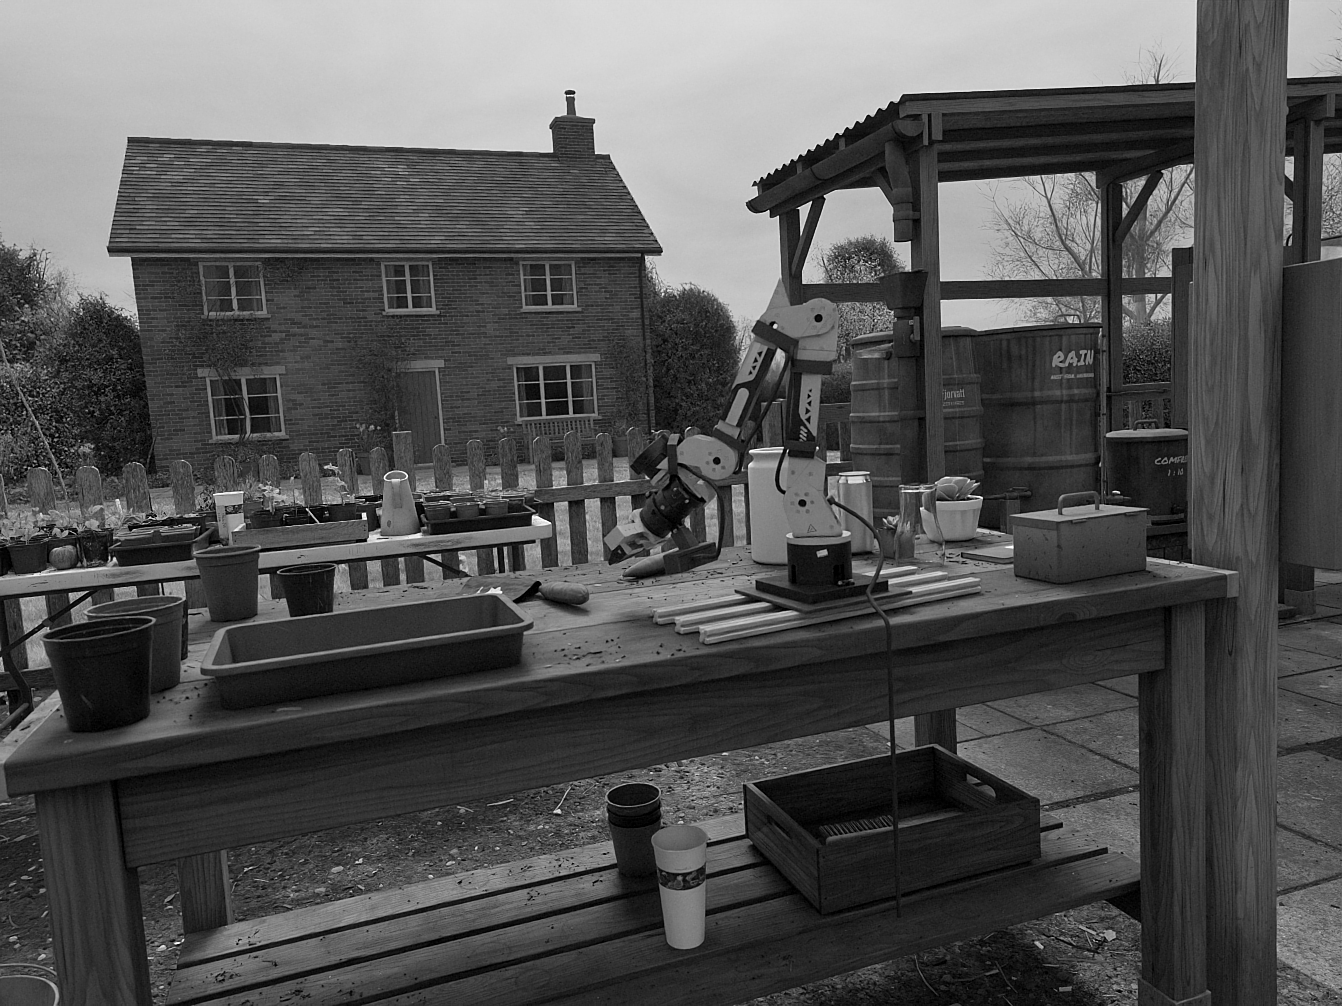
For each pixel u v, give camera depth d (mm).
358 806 1080
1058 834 1765
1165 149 4646
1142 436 4412
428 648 1114
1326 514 1433
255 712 1037
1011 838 1633
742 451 1335
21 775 933
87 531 2878
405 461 3998
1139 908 1619
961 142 3854
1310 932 1858
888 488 4002
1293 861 2126
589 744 1167
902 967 1813
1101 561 1470
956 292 4714
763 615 1260
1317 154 3982
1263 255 1441
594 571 1796
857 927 1497
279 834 1054
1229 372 1464
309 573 1456
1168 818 1499
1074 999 1698
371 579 6386
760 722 1245
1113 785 2563
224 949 1546
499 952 1486
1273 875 1560
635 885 1666
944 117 3594
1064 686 1411
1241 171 1419
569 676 1113
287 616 1546
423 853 2399
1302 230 4020
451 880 1724
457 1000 1372
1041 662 1393
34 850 2567
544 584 1556
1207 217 1476
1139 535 1498
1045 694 3332
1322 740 2802
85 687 990
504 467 4155
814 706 1270
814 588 1315
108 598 3639
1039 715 3126
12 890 2348
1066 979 1752
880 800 1883
